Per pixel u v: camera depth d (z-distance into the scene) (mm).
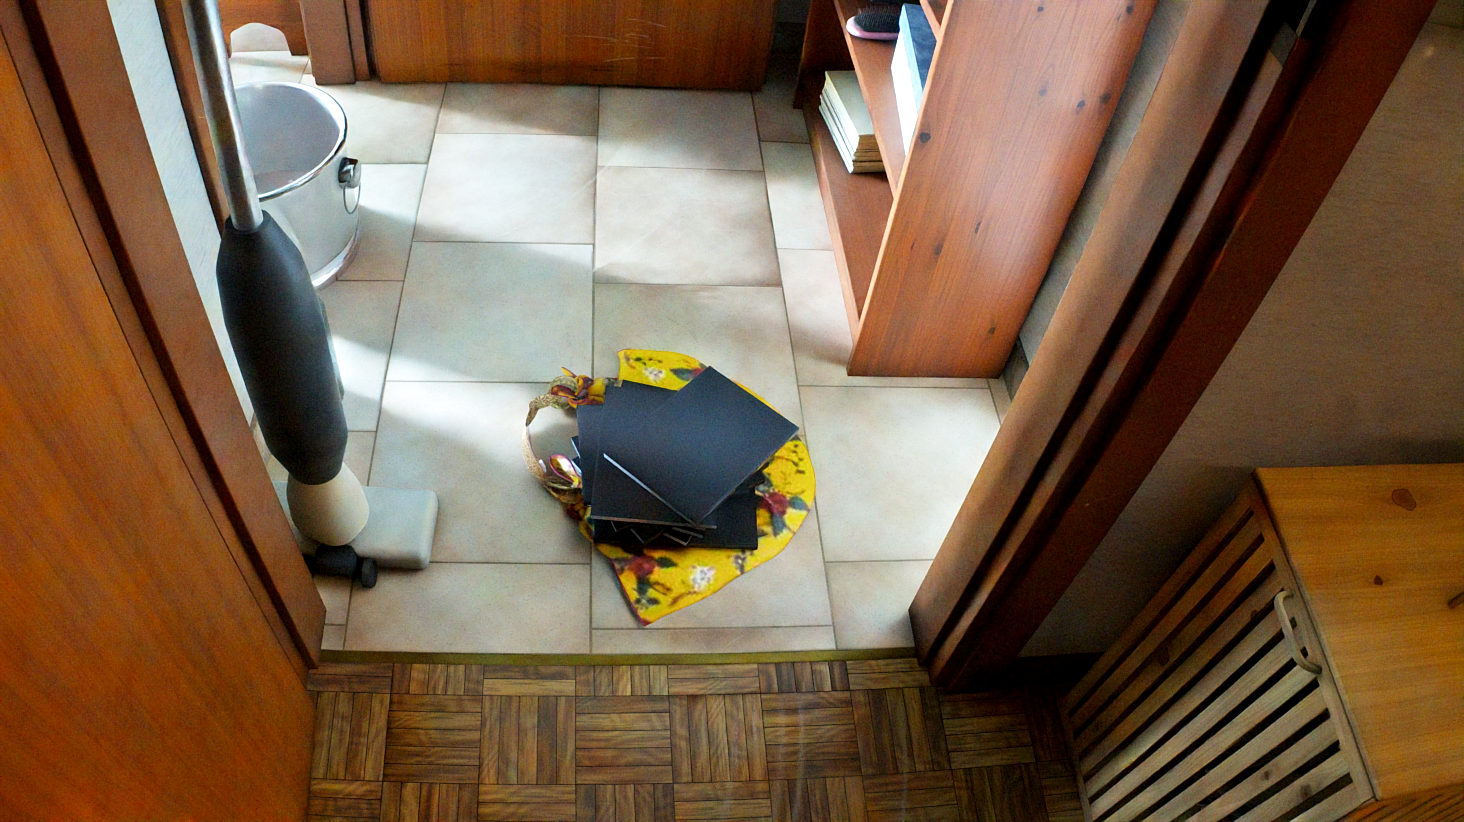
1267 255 735
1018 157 1357
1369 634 811
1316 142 650
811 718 1304
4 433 522
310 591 1248
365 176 1908
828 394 1664
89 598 625
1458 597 826
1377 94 617
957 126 1313
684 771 1242
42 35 566
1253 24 630
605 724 1272
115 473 680
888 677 1351
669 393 1512
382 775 1194
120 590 677
